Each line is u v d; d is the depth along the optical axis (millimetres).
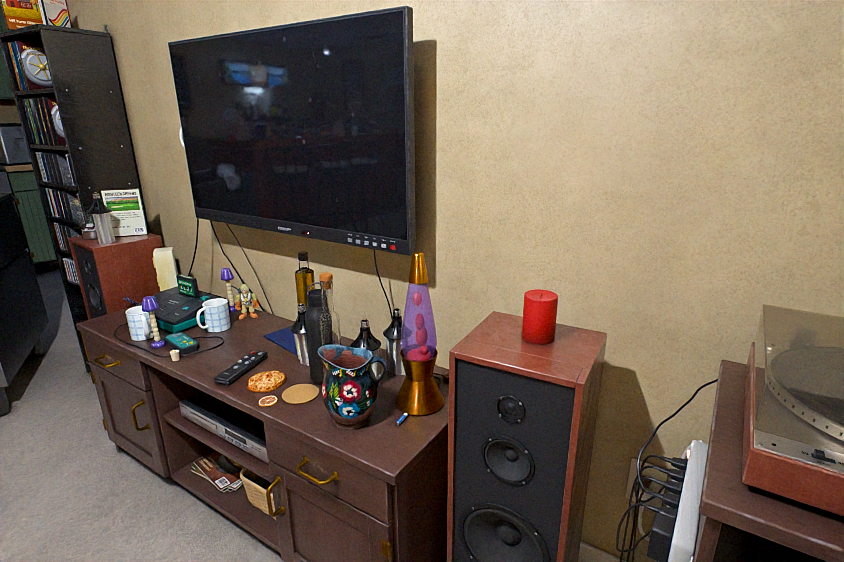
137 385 1572
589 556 1372
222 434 1454
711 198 980
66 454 1892
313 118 1340
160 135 1999
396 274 1498
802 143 878
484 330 1074
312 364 1295
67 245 2236
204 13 1653
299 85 1336
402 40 1123
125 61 1992
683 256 1038
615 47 1000
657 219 1046
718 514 618
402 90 1160
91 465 1831
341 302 1671
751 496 628
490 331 1069
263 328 1669
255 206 1584
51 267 4206
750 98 901
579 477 1013
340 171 1339
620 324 1154
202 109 1598
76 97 1911
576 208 1136
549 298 1001
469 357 963
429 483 1147
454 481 1089
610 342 1179
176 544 1489
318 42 1259
